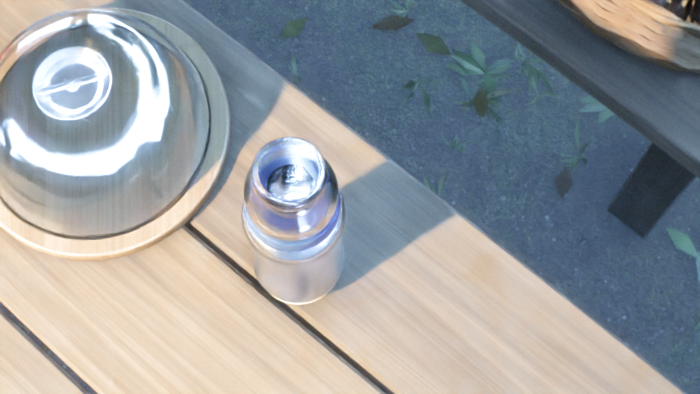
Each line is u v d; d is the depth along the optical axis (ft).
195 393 2.468
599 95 3.765
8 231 2.612
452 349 2.457
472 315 2.482
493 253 2.531
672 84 3.700
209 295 2.549
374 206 2.596
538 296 2.484
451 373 2.437
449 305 2.495
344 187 2.619
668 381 2.383
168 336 2.521
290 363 2.476
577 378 2.406
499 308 2.482
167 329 2.527
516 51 5.372
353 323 2.498
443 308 2.494
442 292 2.507
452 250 2.542
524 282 2.499
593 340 2.435
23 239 2.600
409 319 2.491
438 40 5.417
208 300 2.545
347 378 2.453
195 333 2.519
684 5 3.480
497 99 5.293
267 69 2.747
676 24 3.214
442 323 2.481
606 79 3.726
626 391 2.384
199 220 2.618
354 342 2.482
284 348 2.490
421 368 2.447
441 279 2.519
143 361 2.504
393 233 2.568
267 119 2.698
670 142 3.636
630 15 3.385
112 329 2.537
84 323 2.547
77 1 2.863
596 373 2.406
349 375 2.455
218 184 2.647
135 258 2.596
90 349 2.523
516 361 2.434
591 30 3.756
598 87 3.729
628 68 3.735
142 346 2.517
